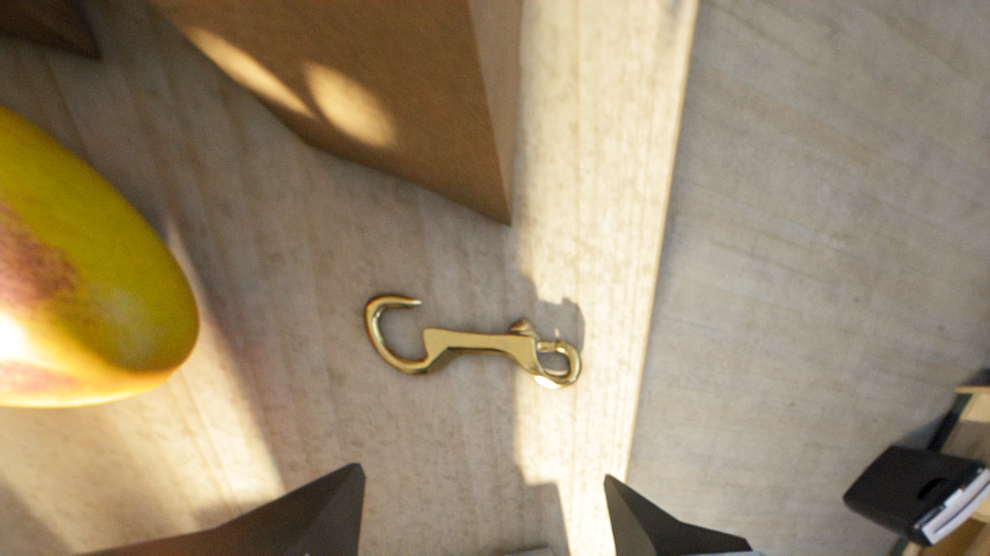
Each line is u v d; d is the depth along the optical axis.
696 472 1.198
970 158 0.932
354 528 0.103
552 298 0.149
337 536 0.092
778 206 0.875
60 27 0.086
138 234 0.092
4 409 0.124
